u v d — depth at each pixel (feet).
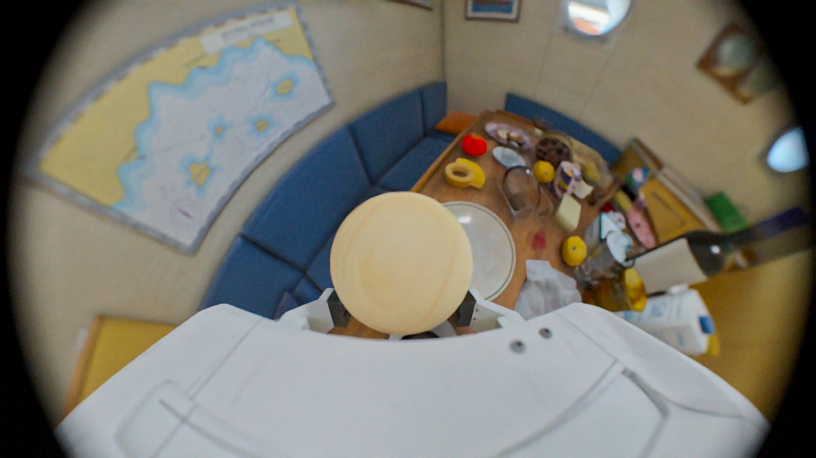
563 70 1.198
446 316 0.222
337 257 0.211
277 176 1.370
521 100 2.185
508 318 0.199
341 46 0.950
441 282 0.205
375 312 0.202
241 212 1.114
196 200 0.602
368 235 0.204
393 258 0.199
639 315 0.309
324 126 1.562
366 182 2.506
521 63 1.603
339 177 1.968
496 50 1.640
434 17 1.340
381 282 0.197
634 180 0.771
